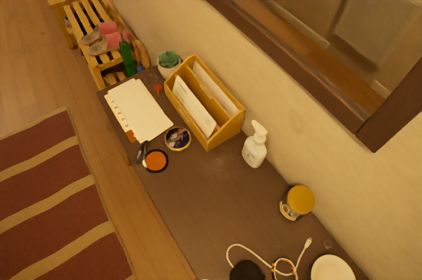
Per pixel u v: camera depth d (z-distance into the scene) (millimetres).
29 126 1721
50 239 1289
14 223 1328
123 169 1571
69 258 1238
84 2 1826
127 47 1289
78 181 1500
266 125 751
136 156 797
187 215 691
